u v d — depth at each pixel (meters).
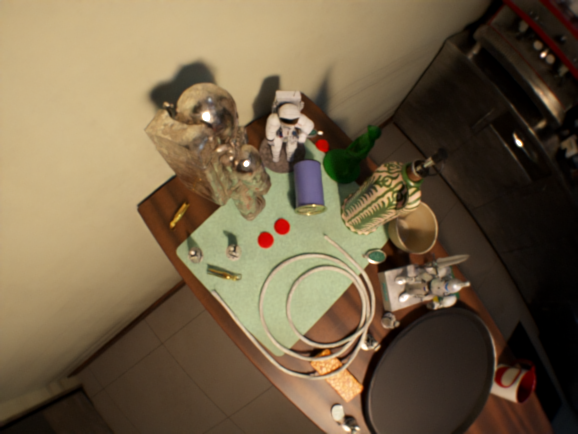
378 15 0.497
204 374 1.349
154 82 0.301
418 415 0.431
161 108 0.352
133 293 0.942
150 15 0.211
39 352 0.614
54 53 0.163
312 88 0.637
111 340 1.238
